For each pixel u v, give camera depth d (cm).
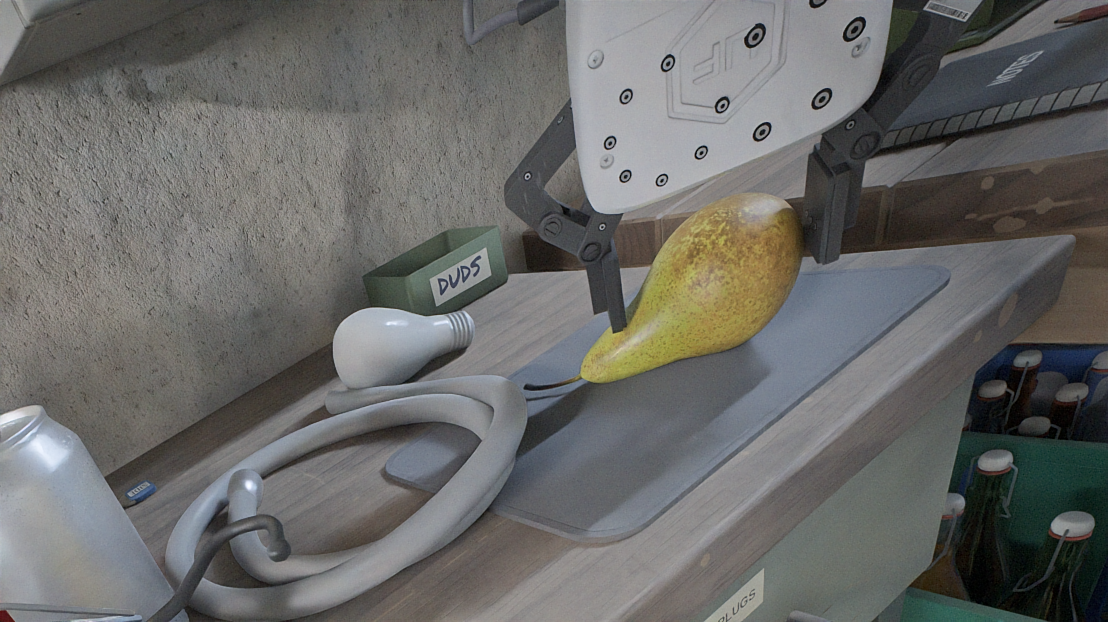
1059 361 99.1
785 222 31.5
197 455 53.6
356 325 46.0
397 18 57.7
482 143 65.9
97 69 48.2
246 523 27.4
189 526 40.4
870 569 37.4
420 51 59.7
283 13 53.1
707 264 32.1
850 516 33.7
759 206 31.6
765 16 24.5
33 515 25.8
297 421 51.5
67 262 51.2
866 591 38.3
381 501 37.5
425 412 41.3
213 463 51.0
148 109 50.6
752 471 28.3
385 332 45.7
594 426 34.9
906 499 36.5
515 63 64.8
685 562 25.9
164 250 54.5
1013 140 43.5
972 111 46.4
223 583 36.7
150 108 50.6
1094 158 38.6
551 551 28.9
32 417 27.7
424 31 59.3
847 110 26.3
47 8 35.3
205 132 53.1
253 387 62.5
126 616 25.1
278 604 30.7
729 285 32.0
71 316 52.6
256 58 53.2
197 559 26.9
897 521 36.9
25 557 26.5
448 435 40.0
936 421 34.8
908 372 29.8
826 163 29.6
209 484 48.1
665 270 33.7
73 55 46.9
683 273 32.8
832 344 32.8
